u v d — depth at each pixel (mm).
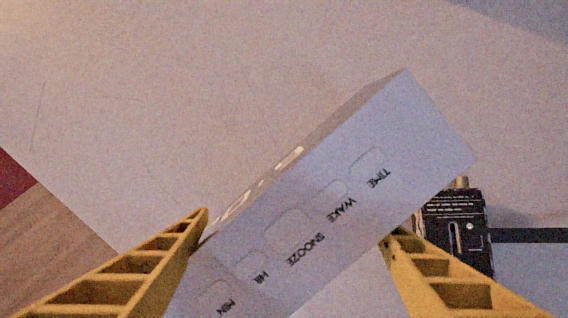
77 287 82
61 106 253
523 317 70
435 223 203
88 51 261
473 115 234
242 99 246
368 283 217
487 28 246
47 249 282
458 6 251
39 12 270
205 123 244
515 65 240
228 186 234
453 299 85
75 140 247
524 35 243
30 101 255
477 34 246
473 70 241
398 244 105
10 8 272
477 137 231
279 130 240
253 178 234
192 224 120
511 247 216
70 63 260
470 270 89
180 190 236
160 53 257
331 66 247
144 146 243
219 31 258
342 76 245
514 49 242
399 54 246
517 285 212
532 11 247
